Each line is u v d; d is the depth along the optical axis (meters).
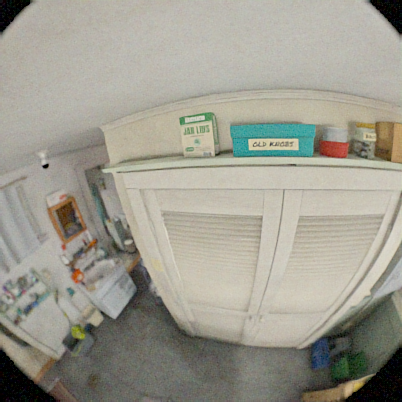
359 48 0.086
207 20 0.105
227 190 0.601
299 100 0.394
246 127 0.387
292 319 0.818
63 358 0.795
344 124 0.363
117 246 3.194
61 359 0.767
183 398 0.678
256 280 0.744
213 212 0.659
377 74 0.123
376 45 0.060
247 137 0.400
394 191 0.341
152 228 0.803
